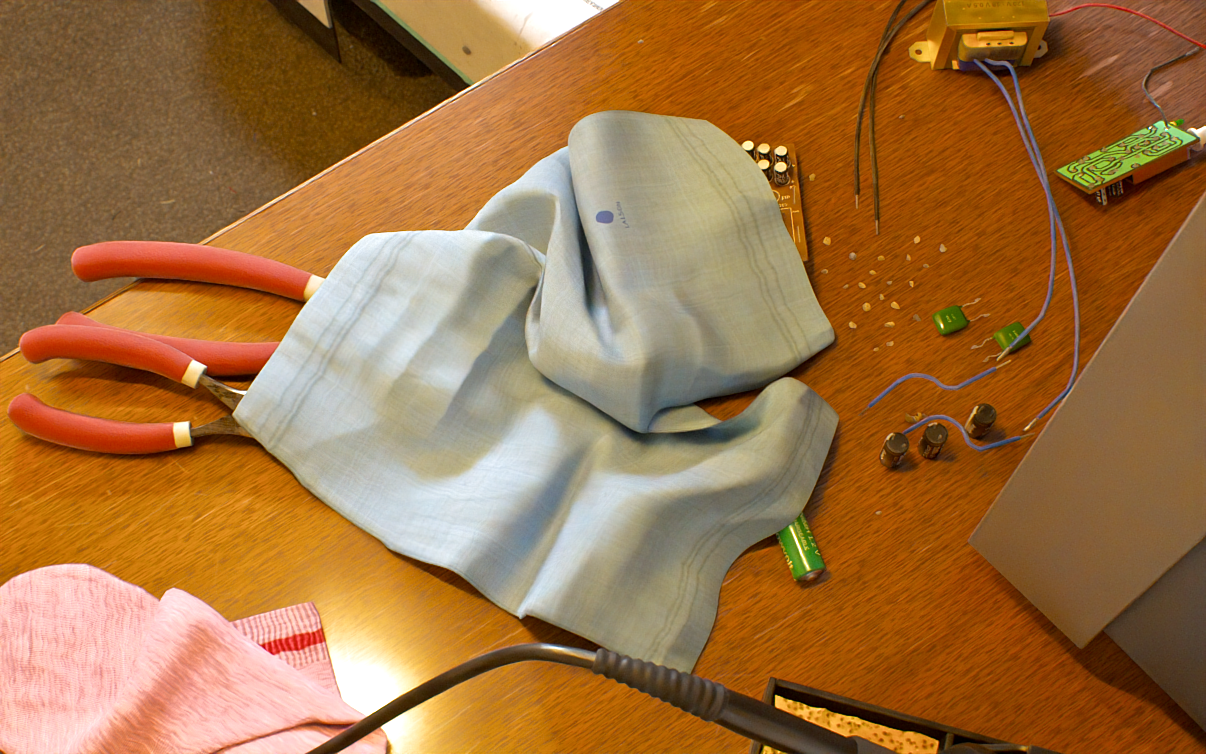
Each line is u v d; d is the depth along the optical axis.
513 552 0.774
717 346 0.788
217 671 0.748
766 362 0.801
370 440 0.793
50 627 0.766
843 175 0.855
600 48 0.879
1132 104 0.871
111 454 0.799
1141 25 0.887
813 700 0.746
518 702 0.760
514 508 0.771
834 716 0.736
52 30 1.809
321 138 1.767
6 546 0.782
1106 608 0.693
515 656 0.628
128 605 0.771
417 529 0.779
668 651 0.759
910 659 0.769
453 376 0.790
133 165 1.754
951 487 0.797
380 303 0.799
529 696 0.761
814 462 0.783
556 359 0.778
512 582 0.775
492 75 0.873
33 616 0.768
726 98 0.869
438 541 0.771
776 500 0.769
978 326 0.826
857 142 0.859
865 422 0.808
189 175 1.750
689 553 0.768
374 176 0.852
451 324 0.794
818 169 0.856
